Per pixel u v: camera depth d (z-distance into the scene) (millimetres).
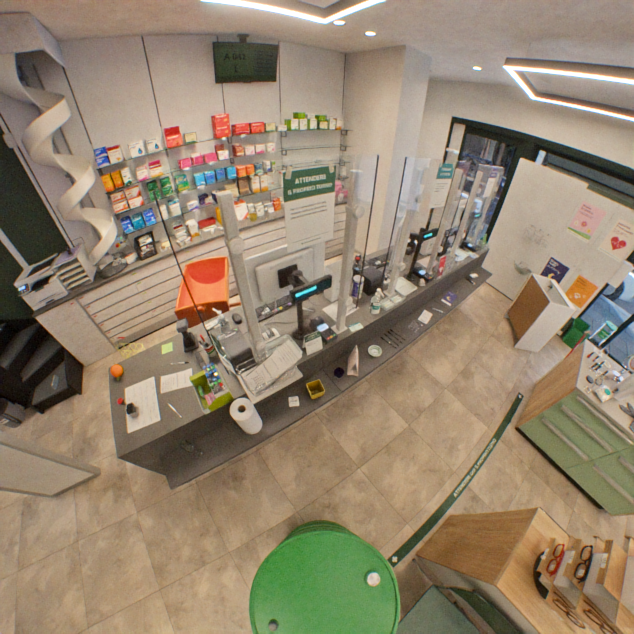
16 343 1608
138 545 1086
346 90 2481
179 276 2405
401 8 985
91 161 1471
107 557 975
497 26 924
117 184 1664
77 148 1330
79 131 1264
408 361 2451
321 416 2015
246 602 950
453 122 3009
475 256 2310
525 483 1454
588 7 507
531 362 2405
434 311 1965
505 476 1529
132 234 2151
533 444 1675
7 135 911
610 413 1012
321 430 1922
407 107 2158
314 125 2438
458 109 2794
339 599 573
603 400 1058
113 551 1013
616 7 438
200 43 1374
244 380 1085
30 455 872
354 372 1522
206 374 1058
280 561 671
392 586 601
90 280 1846
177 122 1757
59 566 842
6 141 923
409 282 1860
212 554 1147
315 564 670
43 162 1086
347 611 541
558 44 867
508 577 530
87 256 1844
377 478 1628
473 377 2291
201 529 1261
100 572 896
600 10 491
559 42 843
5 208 1168
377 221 3261
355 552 705
